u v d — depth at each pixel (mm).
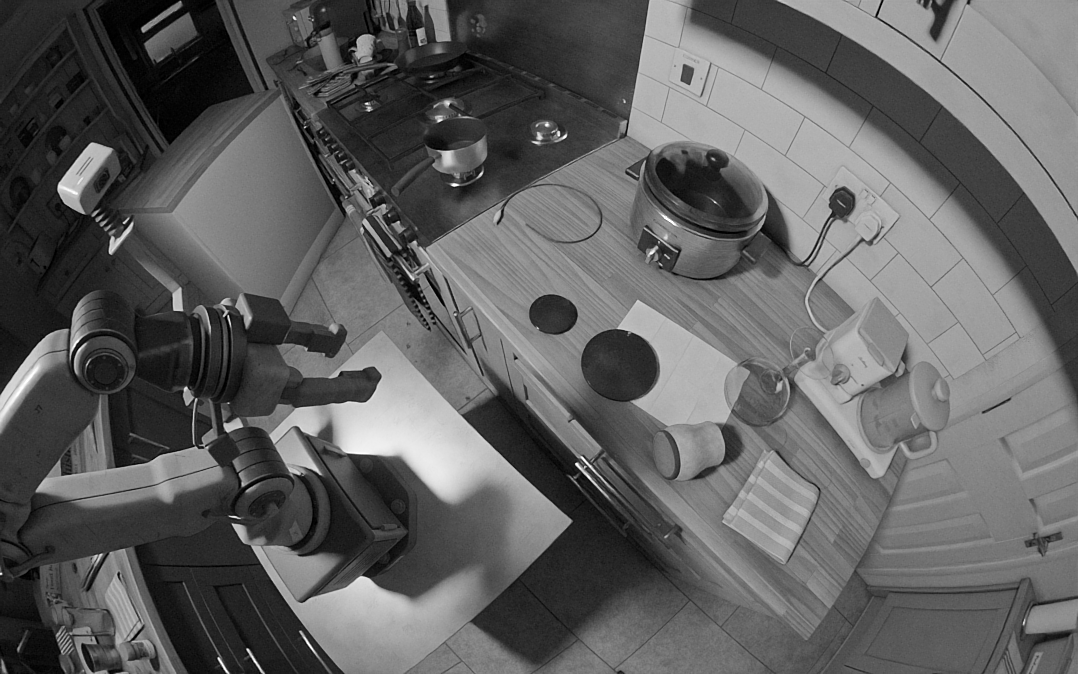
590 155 845
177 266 1289
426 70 994
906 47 154
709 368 584
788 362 588
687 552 656
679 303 645
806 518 438
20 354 753
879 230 486
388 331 1636
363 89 1012
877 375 407
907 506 718
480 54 1089
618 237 716
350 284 1763
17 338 741
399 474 610
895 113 352
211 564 619
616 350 586
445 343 1610
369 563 443
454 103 968
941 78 142
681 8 531
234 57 2760
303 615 463
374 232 894
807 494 457
